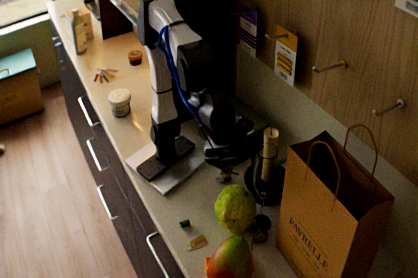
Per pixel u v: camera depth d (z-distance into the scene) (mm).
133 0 1412
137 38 1889
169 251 1047
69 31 1870
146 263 1449
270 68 1211
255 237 960
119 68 1662
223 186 1134
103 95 1500
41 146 2671
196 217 1046
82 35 1742
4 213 2178
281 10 1059
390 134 834
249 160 1219
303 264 862
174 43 799
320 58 977
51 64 3258
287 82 1071
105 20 1844
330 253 751
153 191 1117
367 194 767
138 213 1291
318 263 801
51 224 2137
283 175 1117
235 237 830
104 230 2123
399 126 805
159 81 1022
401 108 787
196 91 766
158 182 1128
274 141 1005
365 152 942
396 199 883
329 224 735
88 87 1548
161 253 1148
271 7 1094
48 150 2639
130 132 1323
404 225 877
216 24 1258
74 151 2634
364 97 878
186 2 1160
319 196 747
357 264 765
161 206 1074
